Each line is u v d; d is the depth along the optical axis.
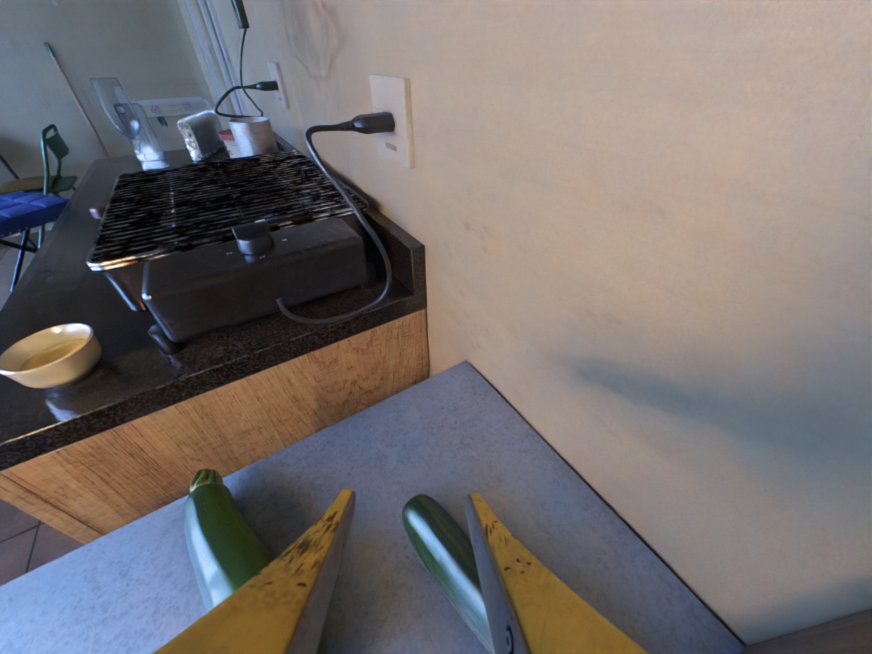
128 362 0.372
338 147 0.583
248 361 0.383
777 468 0.177
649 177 0.181
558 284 0.263
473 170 0.301
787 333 0.154
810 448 0.162
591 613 0.067
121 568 0.266
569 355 0.279
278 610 0.063
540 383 0.326
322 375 0.454
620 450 0.268
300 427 0.483
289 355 0.409
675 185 0.172
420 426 0.363
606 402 0.263
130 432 0.353
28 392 0.341
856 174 0.122
